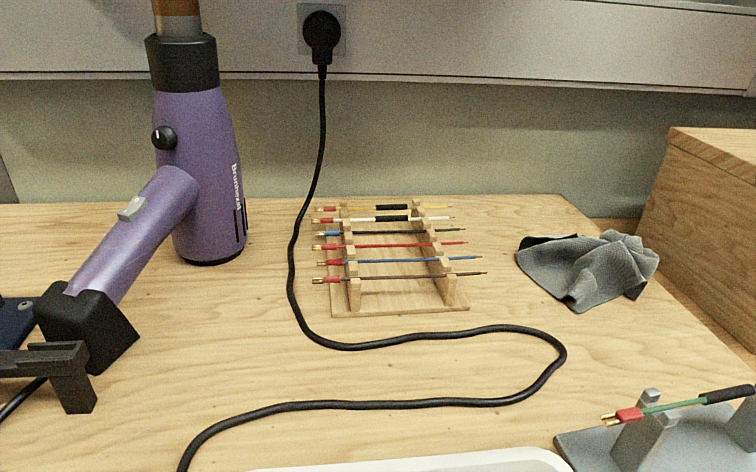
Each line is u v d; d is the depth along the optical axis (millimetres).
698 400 233
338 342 338
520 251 451
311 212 528
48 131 484
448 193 598
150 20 410
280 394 301
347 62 456
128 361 317
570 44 477
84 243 447
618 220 641
